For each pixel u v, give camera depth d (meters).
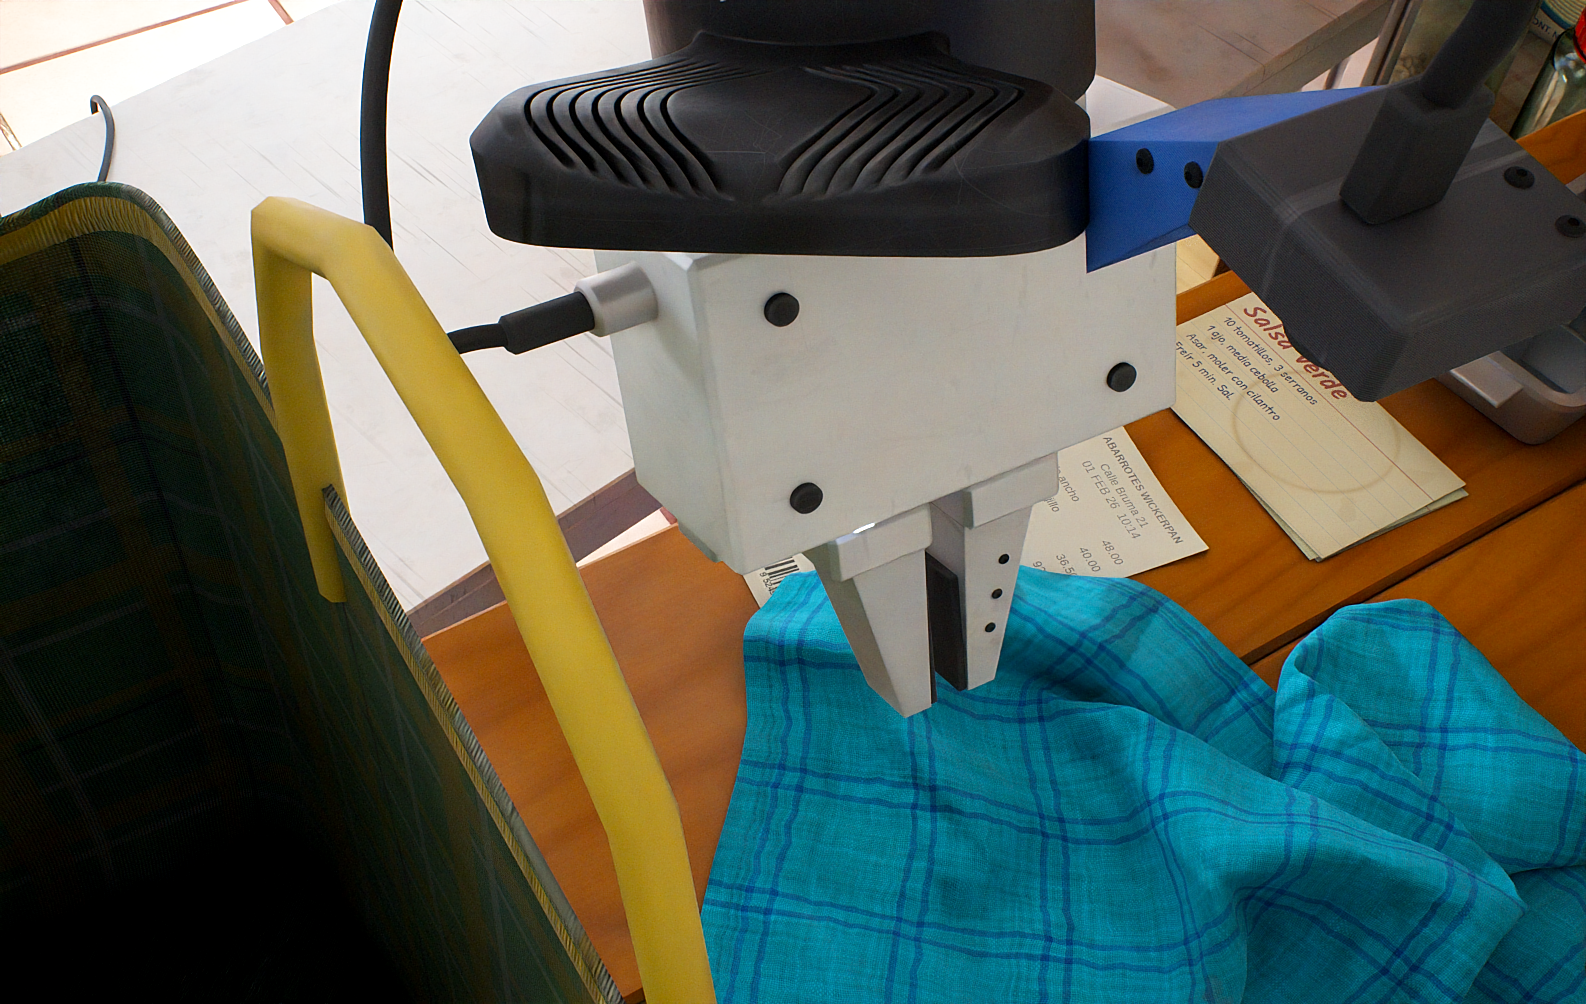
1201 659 0.710
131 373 0.454
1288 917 0.635
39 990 0.615
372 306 0.234
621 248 0.286
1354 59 1.287
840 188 0.271
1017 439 0.369
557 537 0.221
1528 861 0.660
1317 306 0.231
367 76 0.321
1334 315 0.229
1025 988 0.632
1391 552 0.757
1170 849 0.640
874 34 0.297
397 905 0.542
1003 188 0.266
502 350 0.983
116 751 0.574
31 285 0.421
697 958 0.238
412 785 0.403
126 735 0.570
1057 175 0.266
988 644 0.412
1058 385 0.367
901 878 0.655
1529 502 0.779
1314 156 0.235
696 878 0.655
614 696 0.221
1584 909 0.657
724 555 0.353
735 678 0.704
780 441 0.340
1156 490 0.769
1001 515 0.387
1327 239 0.227
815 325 0.332
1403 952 0.615
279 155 1.062
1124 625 0.702
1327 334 0.231
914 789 0.665
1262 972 0.639
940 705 0.690
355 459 0.935
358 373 0.969
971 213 0.269
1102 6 1.183
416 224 1.035
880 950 0.634
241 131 1.072
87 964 0.621
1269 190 0.232
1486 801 0.666
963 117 0.267
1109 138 0.268
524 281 1.014
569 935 0.301
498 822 0.317
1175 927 0.637
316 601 0.423
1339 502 0.768
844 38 0.298
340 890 0.626
